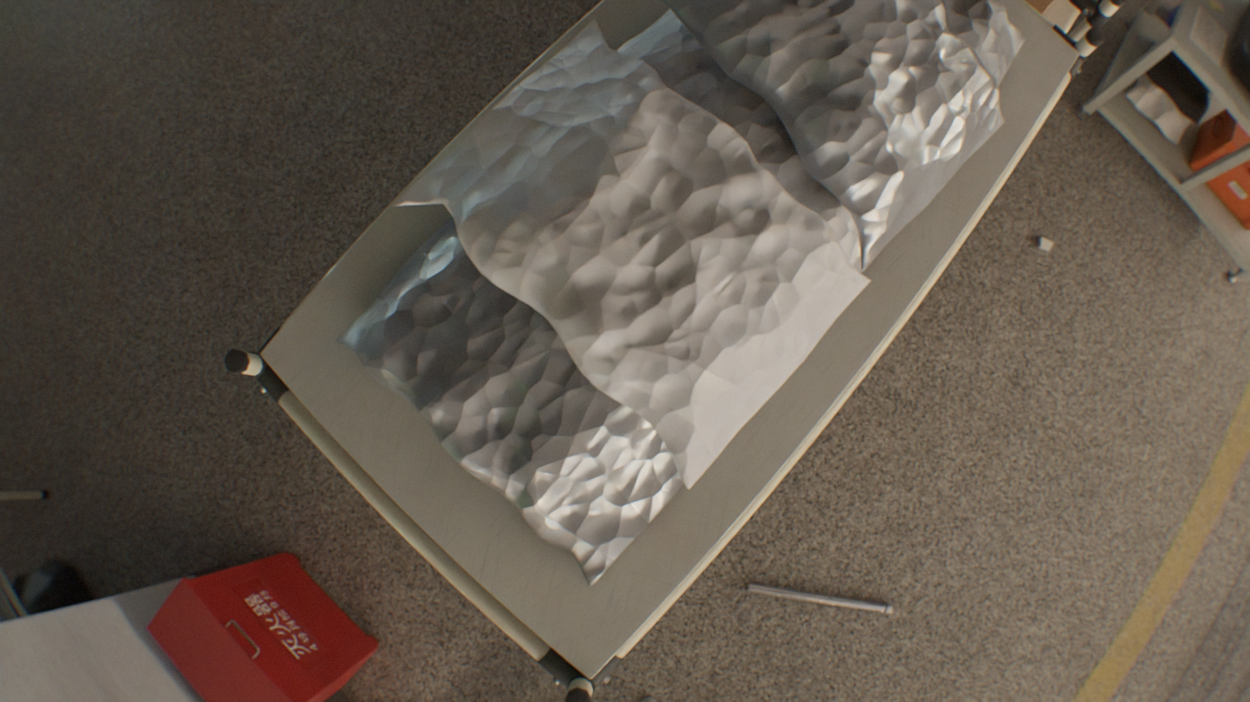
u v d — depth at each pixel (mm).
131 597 1347
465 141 654
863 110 610
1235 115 1520
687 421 601
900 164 632
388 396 742
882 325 758
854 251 743
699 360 582
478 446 649
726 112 704
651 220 590
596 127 601
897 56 623
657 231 582
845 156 625
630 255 572
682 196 589
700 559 711
